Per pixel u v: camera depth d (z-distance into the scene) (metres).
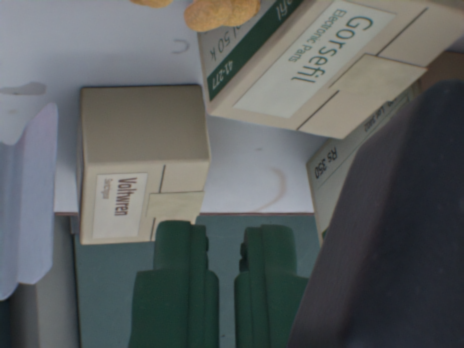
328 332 0.084
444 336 0.079
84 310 1.869
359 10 0.381
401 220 0.081
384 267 0.080
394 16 0.386
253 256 0.232
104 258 1.924
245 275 0.226
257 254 0.233
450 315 0.079
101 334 1.856
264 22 0.400
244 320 0.212
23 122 0.513
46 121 0.152
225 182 0.590
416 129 0.084
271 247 0.234
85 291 1.886
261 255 0.232
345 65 0.411
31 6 0.438
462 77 0.497
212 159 0.566
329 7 0.377
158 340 0.202
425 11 0.386
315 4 0.375
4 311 2.412
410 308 0.079
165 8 0.450
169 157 0.482
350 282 0.083
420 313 0.079
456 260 0.080
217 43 0.430
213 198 0.605
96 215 0.516
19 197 0.153
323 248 0.099
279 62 0.403
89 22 0.452
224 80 0.421
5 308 2.416
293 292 0.219
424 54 0.410
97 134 0.482
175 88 0.499
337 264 0.090
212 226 2.006
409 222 0.081
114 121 0.487
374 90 0.428
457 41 0.497
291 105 0.431
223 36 0.426
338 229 0.096
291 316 0.212
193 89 0.500
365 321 0.079
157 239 0.238
